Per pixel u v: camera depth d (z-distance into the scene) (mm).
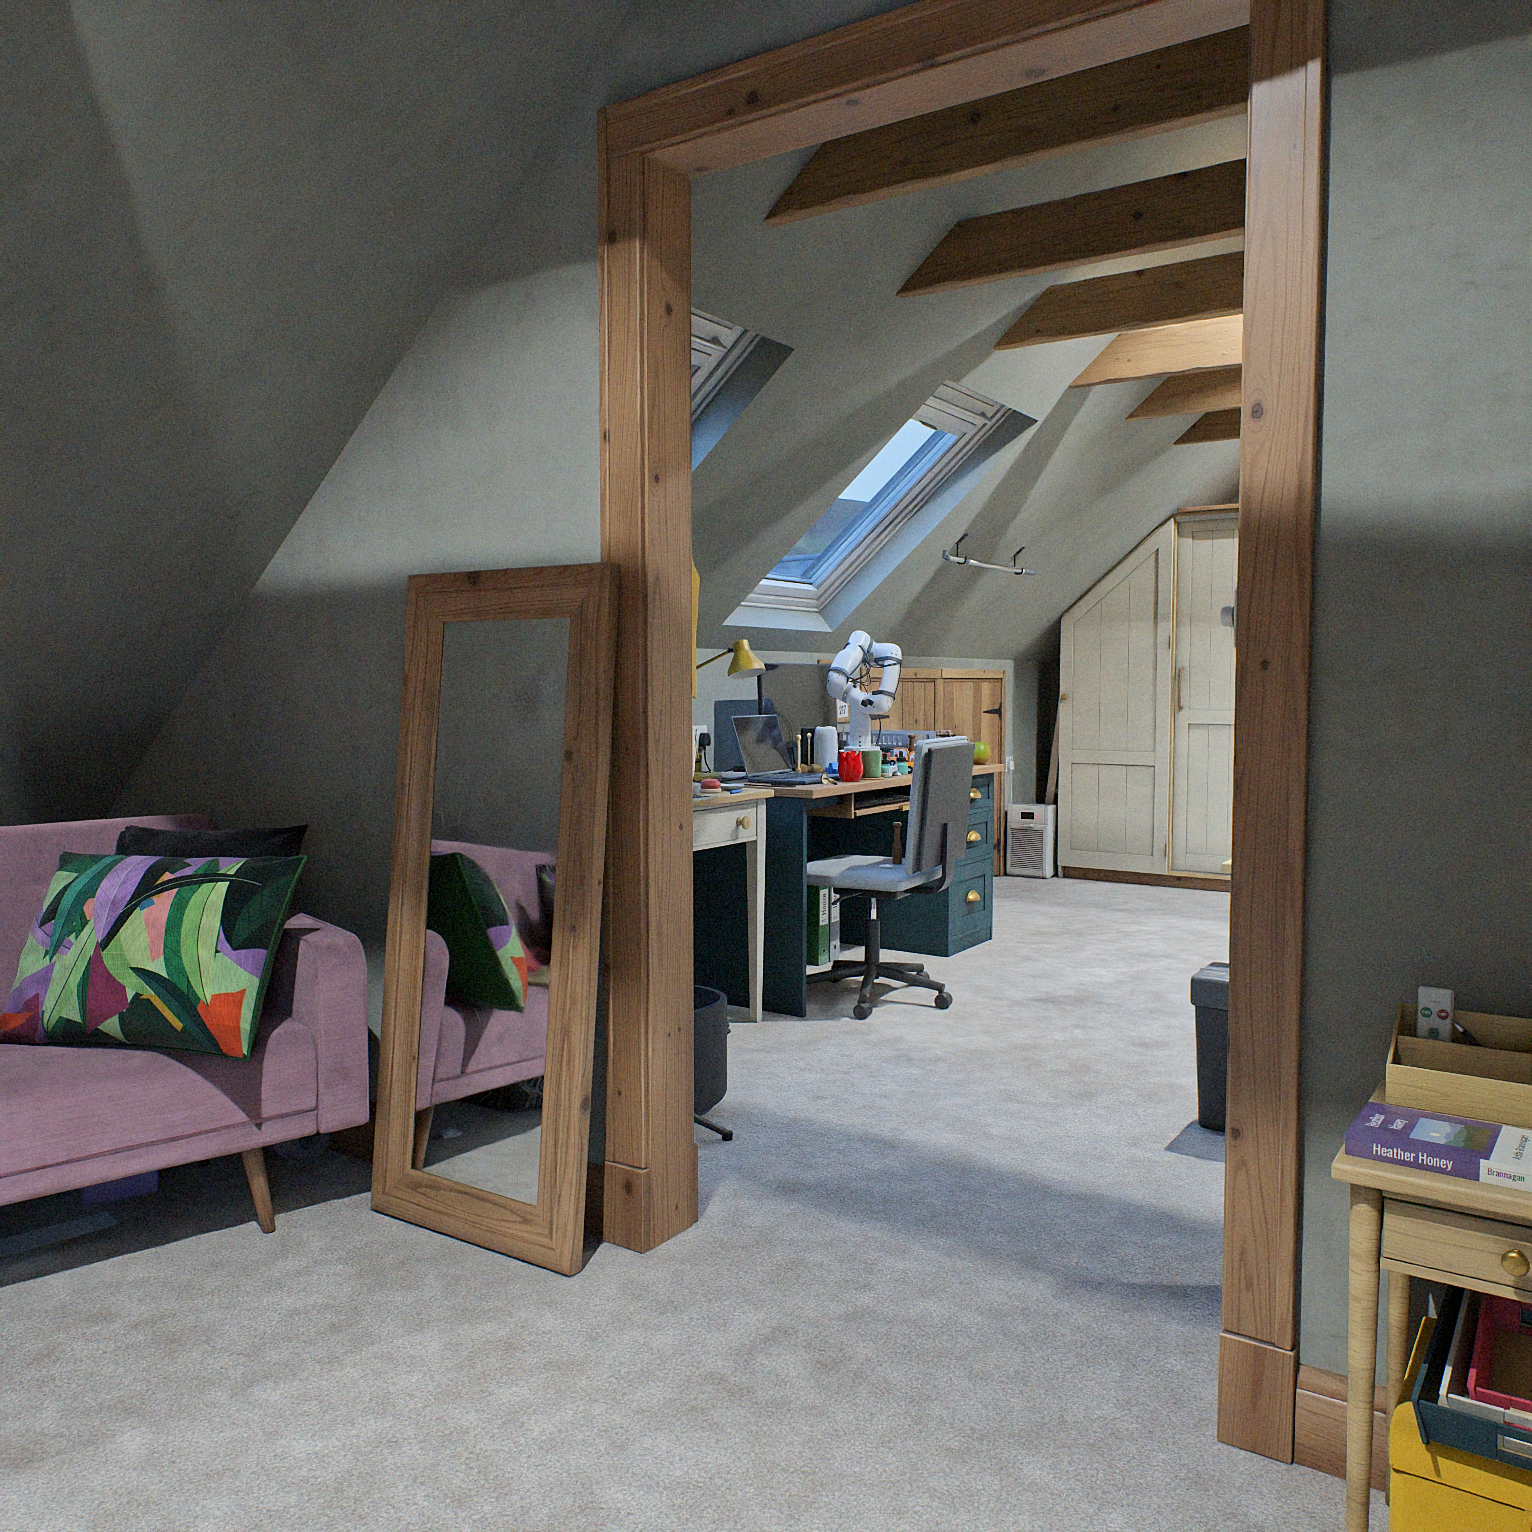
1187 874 6544
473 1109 2441
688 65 2218
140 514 2609
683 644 2412
